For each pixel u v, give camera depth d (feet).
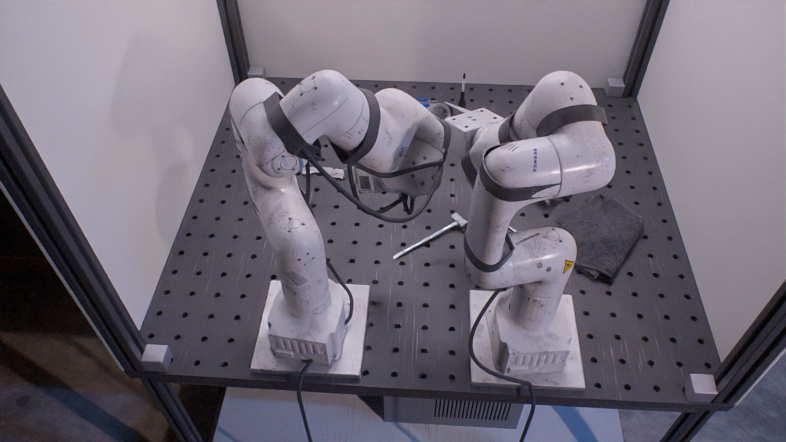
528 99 2.784
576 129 2.557
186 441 4.563
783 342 3.005
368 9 5.099
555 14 5.017
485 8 5.022
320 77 2.607
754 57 3.450
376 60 5.457
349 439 5.284
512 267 3.014
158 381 3.833
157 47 3.950
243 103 2.782
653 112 4.992
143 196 3.853
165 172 4.168
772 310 2.953
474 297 3.965
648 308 3.952
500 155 2.529
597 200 4.488
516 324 3.514
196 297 4.043
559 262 3.063
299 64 5.541
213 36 4.970
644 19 4.940
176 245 4.339
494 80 5.527
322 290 3.444
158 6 3.933
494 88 5.516
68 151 3.009
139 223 3.815
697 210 4.109
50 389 6.423
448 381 3.630
